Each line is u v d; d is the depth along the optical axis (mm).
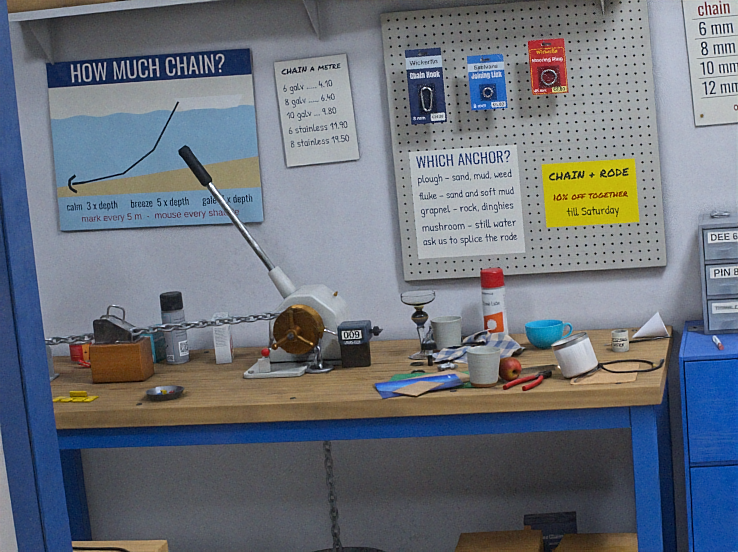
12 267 2810
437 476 5502
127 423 4874
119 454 5690
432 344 5021
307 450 5567
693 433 4843
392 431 4758
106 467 5706
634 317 5303
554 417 4668
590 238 5263
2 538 2901
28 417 2843
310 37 5345
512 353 5078
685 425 4848
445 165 5308
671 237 5242
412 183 5336
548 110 5223
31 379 2857
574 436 5399
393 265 5415
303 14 5337
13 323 2821
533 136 5244
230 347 5326
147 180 5505
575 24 5165
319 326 5119
